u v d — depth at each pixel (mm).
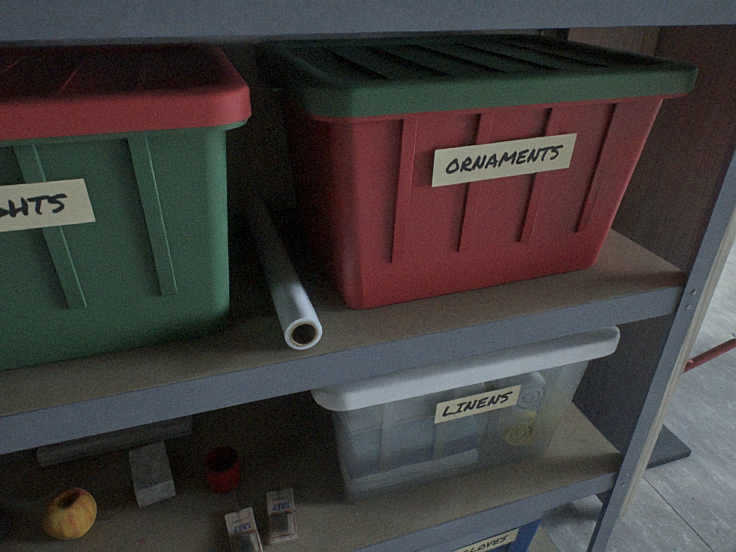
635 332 1303
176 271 607
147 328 637
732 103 989
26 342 598
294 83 587
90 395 579
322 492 950
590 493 1005
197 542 865
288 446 1040
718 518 1507
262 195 1009
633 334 1310
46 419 569
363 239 660
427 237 691
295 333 667
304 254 867
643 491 1582
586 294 771
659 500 1556
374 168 610
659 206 1180
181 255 598
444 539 923
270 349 652
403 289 727
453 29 507
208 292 636
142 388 592
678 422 1825
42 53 728
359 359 667
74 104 463
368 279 697
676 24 581
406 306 738
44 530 880
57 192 514
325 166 646
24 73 608
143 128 488
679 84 658
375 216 647
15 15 399
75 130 472
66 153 503
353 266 682
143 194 542
